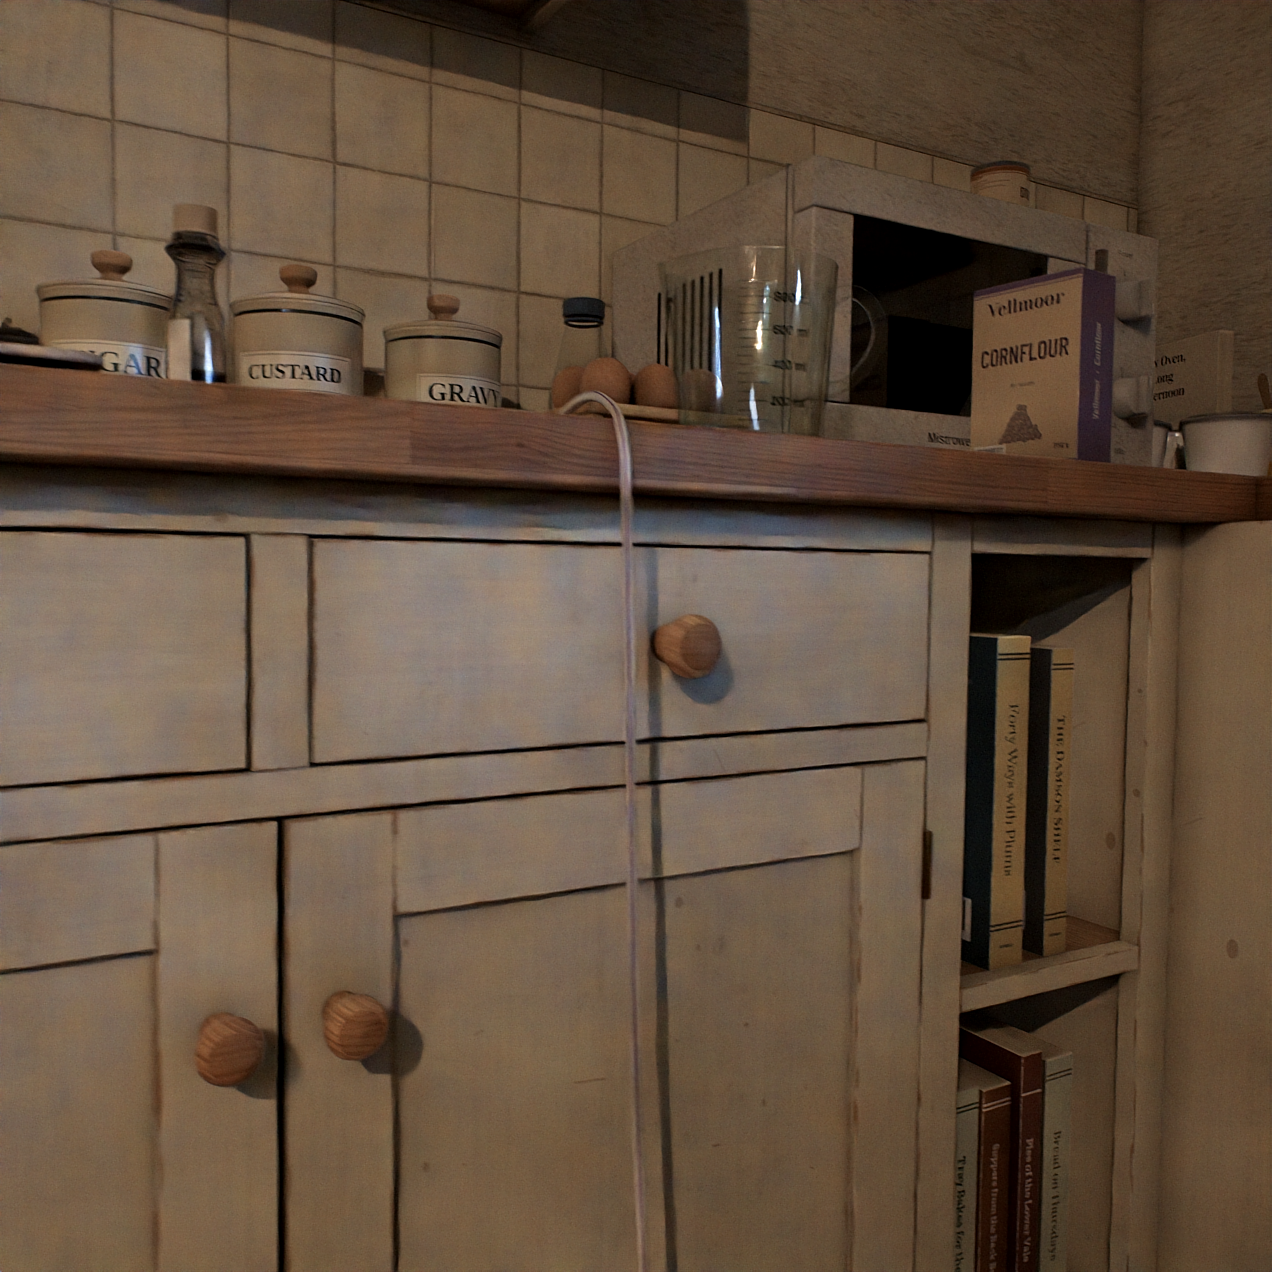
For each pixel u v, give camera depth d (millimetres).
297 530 606
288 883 613
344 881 628
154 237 1088
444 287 1234
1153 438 1274
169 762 580
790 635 773
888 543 814
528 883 684
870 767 815
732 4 1410
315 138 1158
